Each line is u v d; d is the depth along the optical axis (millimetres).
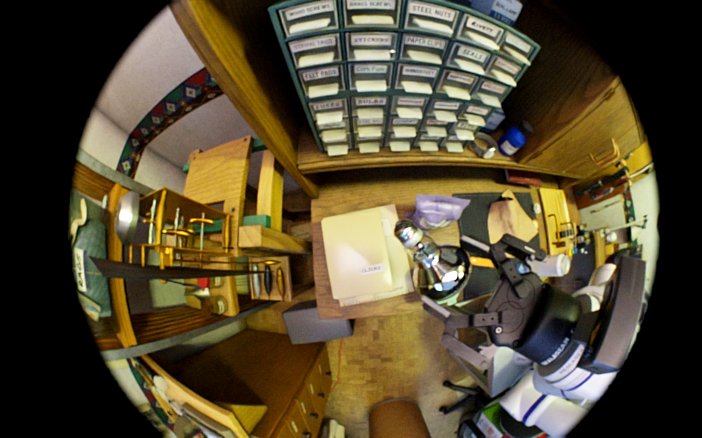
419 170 523
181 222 213
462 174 522
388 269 385
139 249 343
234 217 263
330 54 149
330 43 119
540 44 101
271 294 665
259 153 701
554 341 69
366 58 146
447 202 392
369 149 332
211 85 291
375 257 390
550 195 491
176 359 353
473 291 452
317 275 468
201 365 422
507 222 441
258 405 289
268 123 204
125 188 141
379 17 112
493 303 138
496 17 61
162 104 236
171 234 171
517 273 135
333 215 498
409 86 192
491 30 76
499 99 183
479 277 459
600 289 58
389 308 450
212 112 391
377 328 1055
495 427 298
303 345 881
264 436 182
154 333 186
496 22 64
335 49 152
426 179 518
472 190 512
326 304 453
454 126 287
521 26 107
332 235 399
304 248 465
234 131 520
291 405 370
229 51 87
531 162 312
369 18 111
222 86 114
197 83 257
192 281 530
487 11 60
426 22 113
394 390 948
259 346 792
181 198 152
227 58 89
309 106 220
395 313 447
